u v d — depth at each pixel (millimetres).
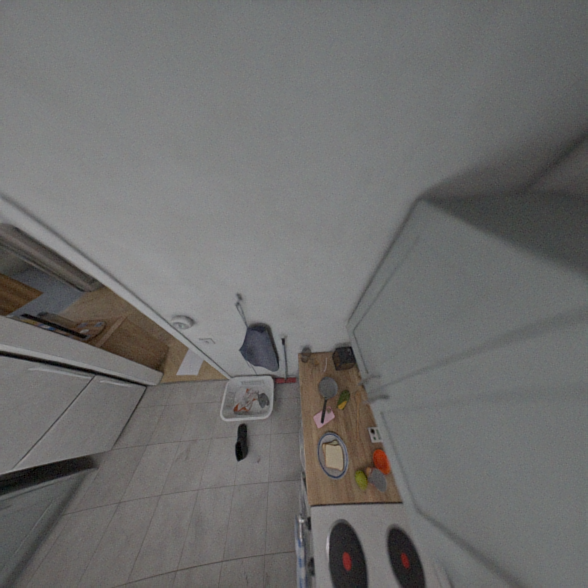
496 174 438
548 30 302
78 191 429
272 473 1533
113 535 1356
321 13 267
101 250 557
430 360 408
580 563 249
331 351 1410
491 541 331
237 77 301
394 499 884
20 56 299
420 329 443
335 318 971
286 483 1495
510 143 395
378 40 285
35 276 3322
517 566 304
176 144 362
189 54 286
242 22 269
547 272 237
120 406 1683
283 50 285
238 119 336
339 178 419
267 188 429
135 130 348
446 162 409
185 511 1404
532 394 259
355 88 315
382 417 624
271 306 847
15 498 1187
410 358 472
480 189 461
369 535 813
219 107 325
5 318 1015
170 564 1272
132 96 317
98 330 1599
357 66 299
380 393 628
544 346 241
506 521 306
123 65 296
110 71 301
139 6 264
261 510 1402
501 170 433
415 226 445
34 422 1186
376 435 1030
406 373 489
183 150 369
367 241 567
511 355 270
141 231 509
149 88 310
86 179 410
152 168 392
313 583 800
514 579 311
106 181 412
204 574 1245
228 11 264
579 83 347
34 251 2461
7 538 1193
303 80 306
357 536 807
